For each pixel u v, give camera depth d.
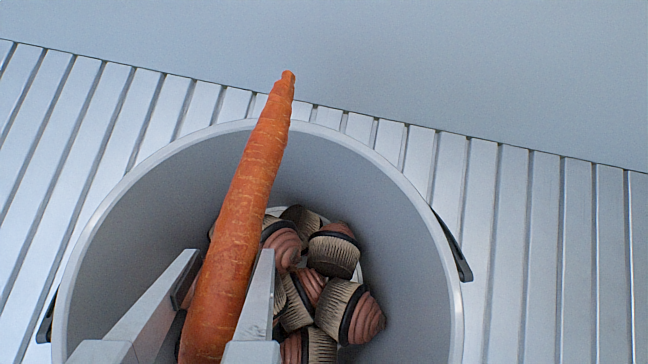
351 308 0.330
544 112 0.429
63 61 0.542
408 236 0.288
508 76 0.377
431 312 0.264
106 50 0.513
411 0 0.305
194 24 0.406
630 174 0.526
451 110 0.471
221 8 0.369
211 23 0.397
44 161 0.500
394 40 0.360
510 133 0.498
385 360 0.318
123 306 0.286
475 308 0.469
